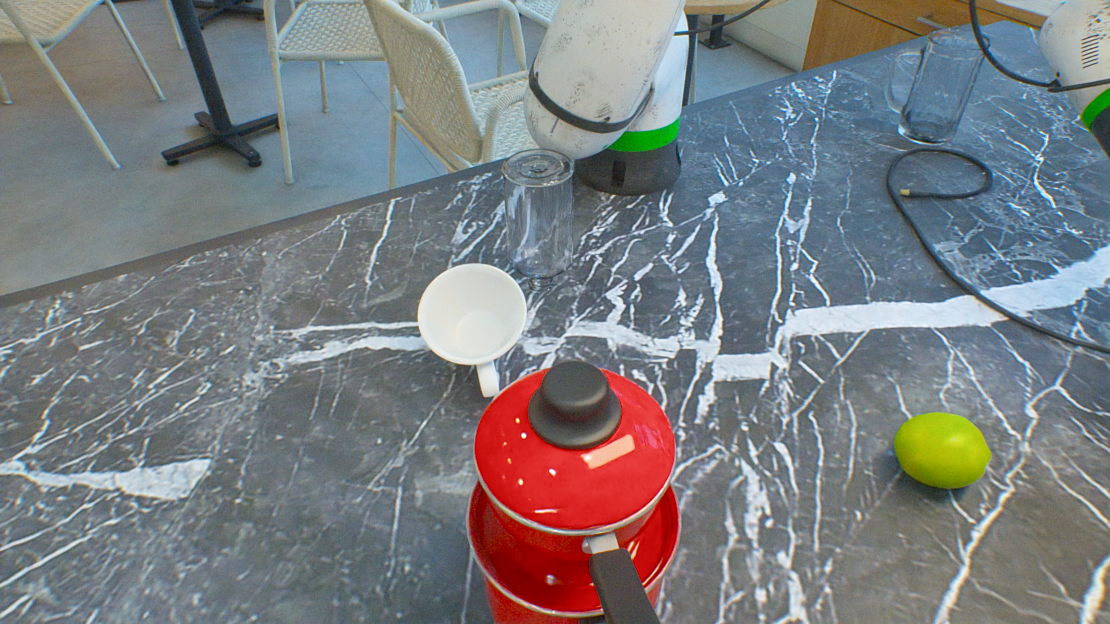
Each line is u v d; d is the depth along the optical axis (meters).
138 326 0.843
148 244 2.342
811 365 0.790
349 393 0.763
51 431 0.731
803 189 1.052
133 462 0.701
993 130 1.176
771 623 0.581
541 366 0.790
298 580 0.610
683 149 1.142
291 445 0.714
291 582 0.609
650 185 1.038
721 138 1.167
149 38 3.596
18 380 0.782
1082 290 0.882
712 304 0.866
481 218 1.003
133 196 2.550
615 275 0.908
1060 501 0.666
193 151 2.722
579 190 1.056
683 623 0.581
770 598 0.596
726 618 0.584
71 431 0.730
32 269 2.249
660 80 0.893
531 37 3.616
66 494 0.676
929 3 2.265
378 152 2.778
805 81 1.318
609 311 0.857
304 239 0.967
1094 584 0.610
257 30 3.679
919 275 0.904
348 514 0.656
